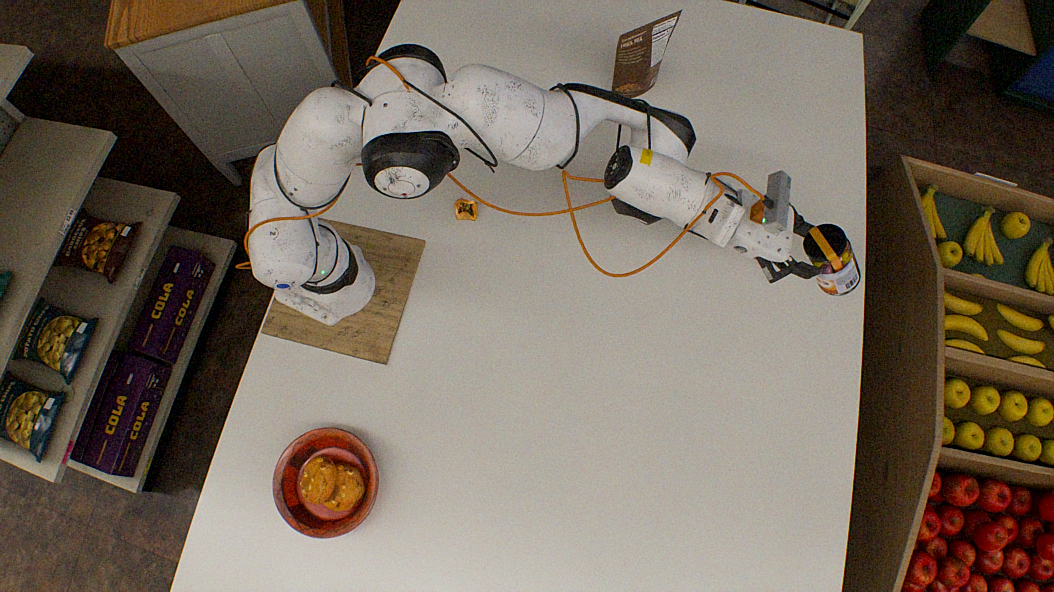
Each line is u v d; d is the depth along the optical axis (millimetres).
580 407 1191
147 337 1895
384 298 1253
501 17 1549
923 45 2743
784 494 1132
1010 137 2559
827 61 1518
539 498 1128
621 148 843
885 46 2728
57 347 1567
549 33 1530
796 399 1199
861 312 1268
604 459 1155
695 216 838
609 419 1183
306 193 807
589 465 1151
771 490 1135
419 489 1131
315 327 1229
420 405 1188
